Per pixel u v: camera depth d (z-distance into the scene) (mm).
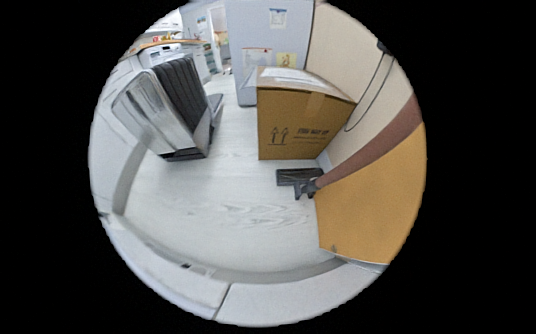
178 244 279
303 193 397
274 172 492
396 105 76
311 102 232
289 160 529
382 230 80
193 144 424
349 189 221
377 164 138
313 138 369
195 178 477
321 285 89
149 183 443
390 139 62
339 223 226
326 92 211
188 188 445
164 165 524
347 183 233
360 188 182
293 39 331
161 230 299
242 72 552
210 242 309
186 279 99
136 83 116
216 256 275
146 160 553
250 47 398
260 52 429
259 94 224
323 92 203
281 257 276
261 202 413
